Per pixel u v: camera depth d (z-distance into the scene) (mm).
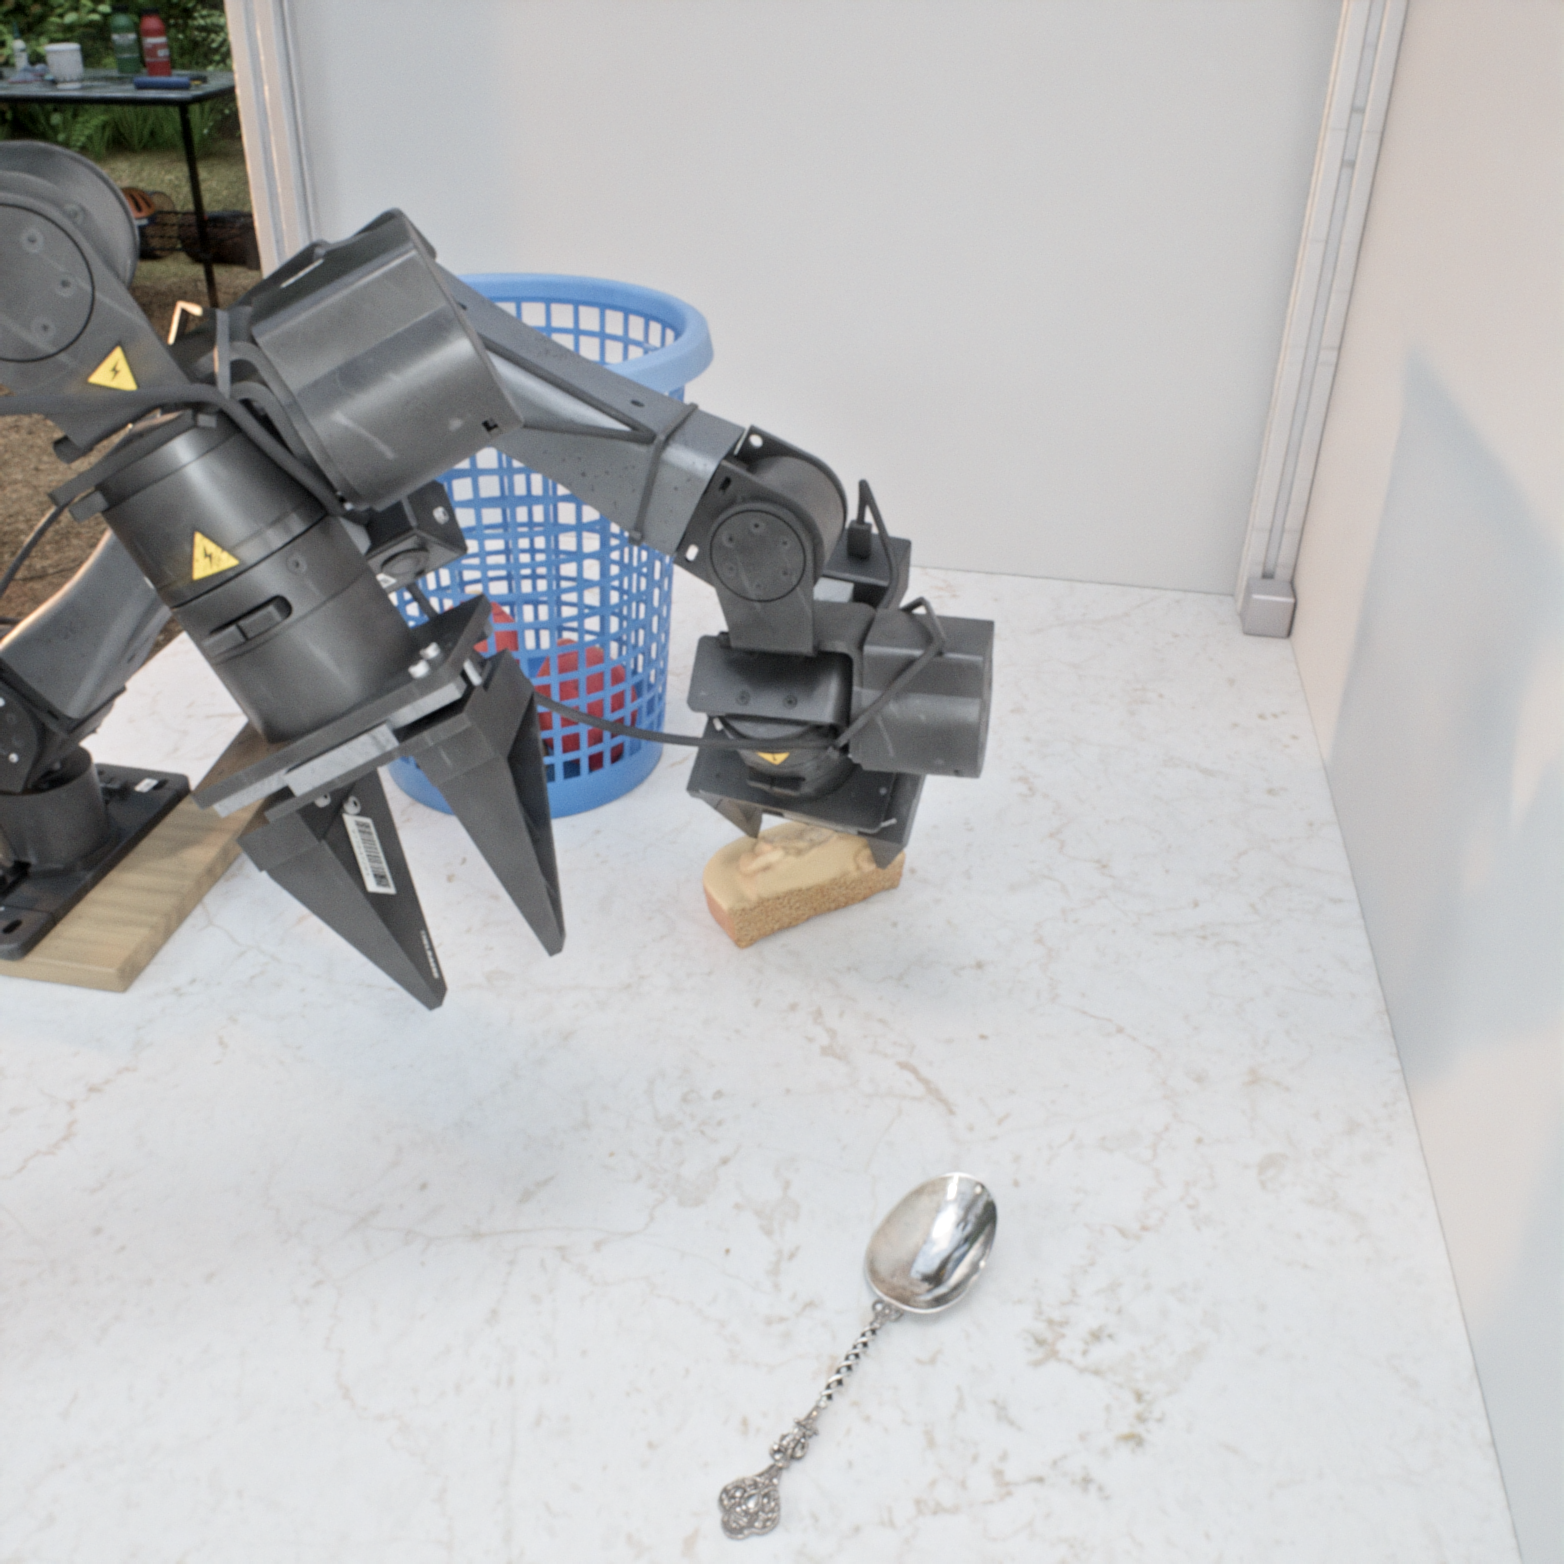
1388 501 951
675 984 841
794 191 1193
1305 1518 571
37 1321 636
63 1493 568
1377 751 915
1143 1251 684
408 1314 646
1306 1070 790
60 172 413
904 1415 609
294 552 466
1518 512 699
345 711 480
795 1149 735
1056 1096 771
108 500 459
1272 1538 564
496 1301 653
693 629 1226
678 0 1133
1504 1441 588
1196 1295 663
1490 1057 660
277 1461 584
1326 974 859
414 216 1255
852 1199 708
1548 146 700
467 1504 571
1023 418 1257
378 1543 556
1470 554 768
